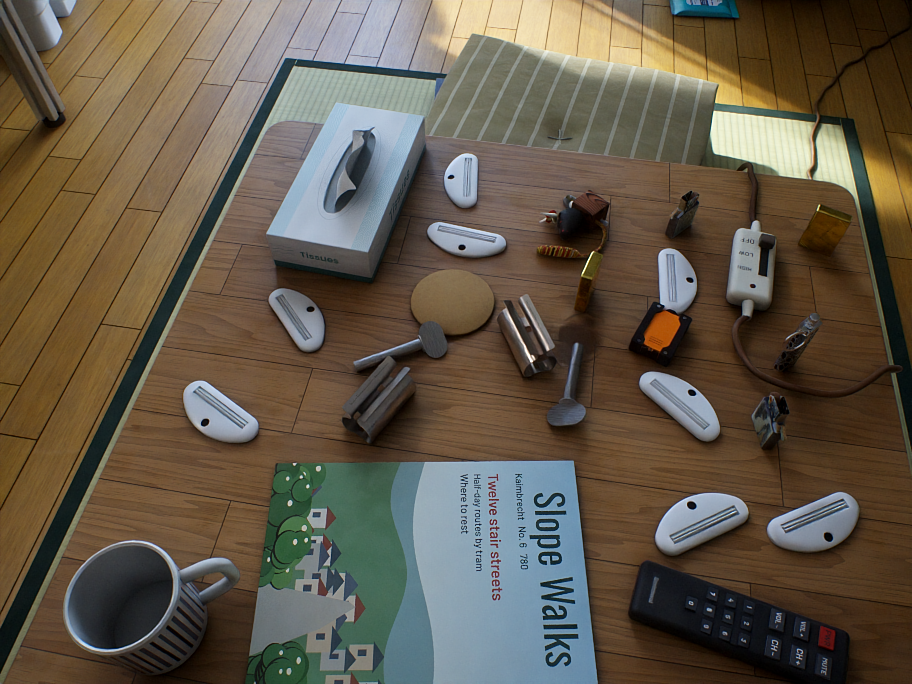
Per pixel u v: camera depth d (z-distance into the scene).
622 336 0.767
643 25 1.810
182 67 1.699
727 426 0.706
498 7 1.851
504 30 1.791
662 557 0.632
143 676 0.573
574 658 0.577
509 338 0.742
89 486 1.092
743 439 0.698
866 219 1.424
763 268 0.792
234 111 1.606
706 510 0.648
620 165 0.918
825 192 0.894
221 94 1.641
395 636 0.586
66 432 1.148
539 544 0.631
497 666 0.574
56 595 0.609
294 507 0.649
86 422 1.159
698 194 0.821
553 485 0.662
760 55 1.742
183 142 1.546
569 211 0.835
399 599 0.603
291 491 0.657
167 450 0.687
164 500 0.659
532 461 0.676
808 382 0.735
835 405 0.720
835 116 1.612
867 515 0.654
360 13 1.831
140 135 1.559
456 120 1.382
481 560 0.622
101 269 1.342
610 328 0.772
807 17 1.840
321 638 0.585
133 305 1.295
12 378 1.205
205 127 1.575
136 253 1.365
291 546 0.628
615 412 0.714
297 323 0.767
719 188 0.896
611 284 0.807
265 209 0.870
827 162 1.519
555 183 0.899
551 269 0.819
